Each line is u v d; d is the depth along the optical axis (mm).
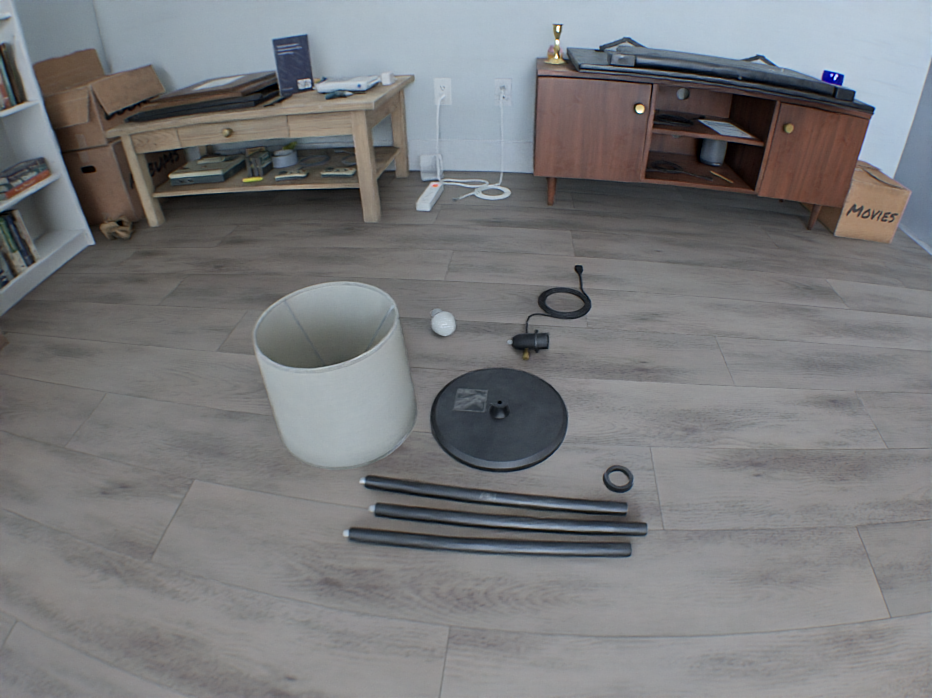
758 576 640
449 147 1999
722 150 1691
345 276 1365
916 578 585
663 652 568
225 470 828
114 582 631
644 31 1608
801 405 923
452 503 782
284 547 710
